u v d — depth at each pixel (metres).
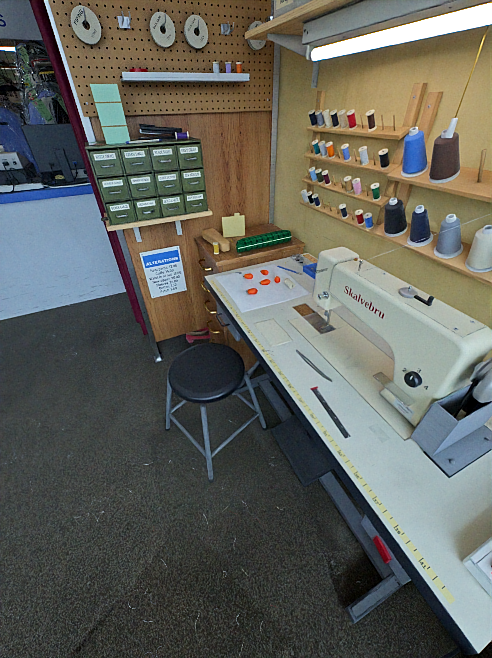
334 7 0.707
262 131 1.378
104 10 0.938
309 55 0.861
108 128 1.010
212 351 1.264
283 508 1.190
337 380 0.759
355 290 0.690
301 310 1.027
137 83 1.073
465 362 0.502
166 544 1.101
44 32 0.991
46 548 1.098
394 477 0.561
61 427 1.515
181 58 1.086
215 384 1.114
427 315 0.547
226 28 1.090
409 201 0.888
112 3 0.937
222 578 1.018
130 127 1.156
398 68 0.808
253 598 0.975
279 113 1.356
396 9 0.589
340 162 1.027
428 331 0.540
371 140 0.950
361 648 0.881
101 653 0.884
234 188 1.477
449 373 0.526
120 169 1.039
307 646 0.886
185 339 2.066
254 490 1.248
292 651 0.879
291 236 1.399
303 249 1.490
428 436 0.577
